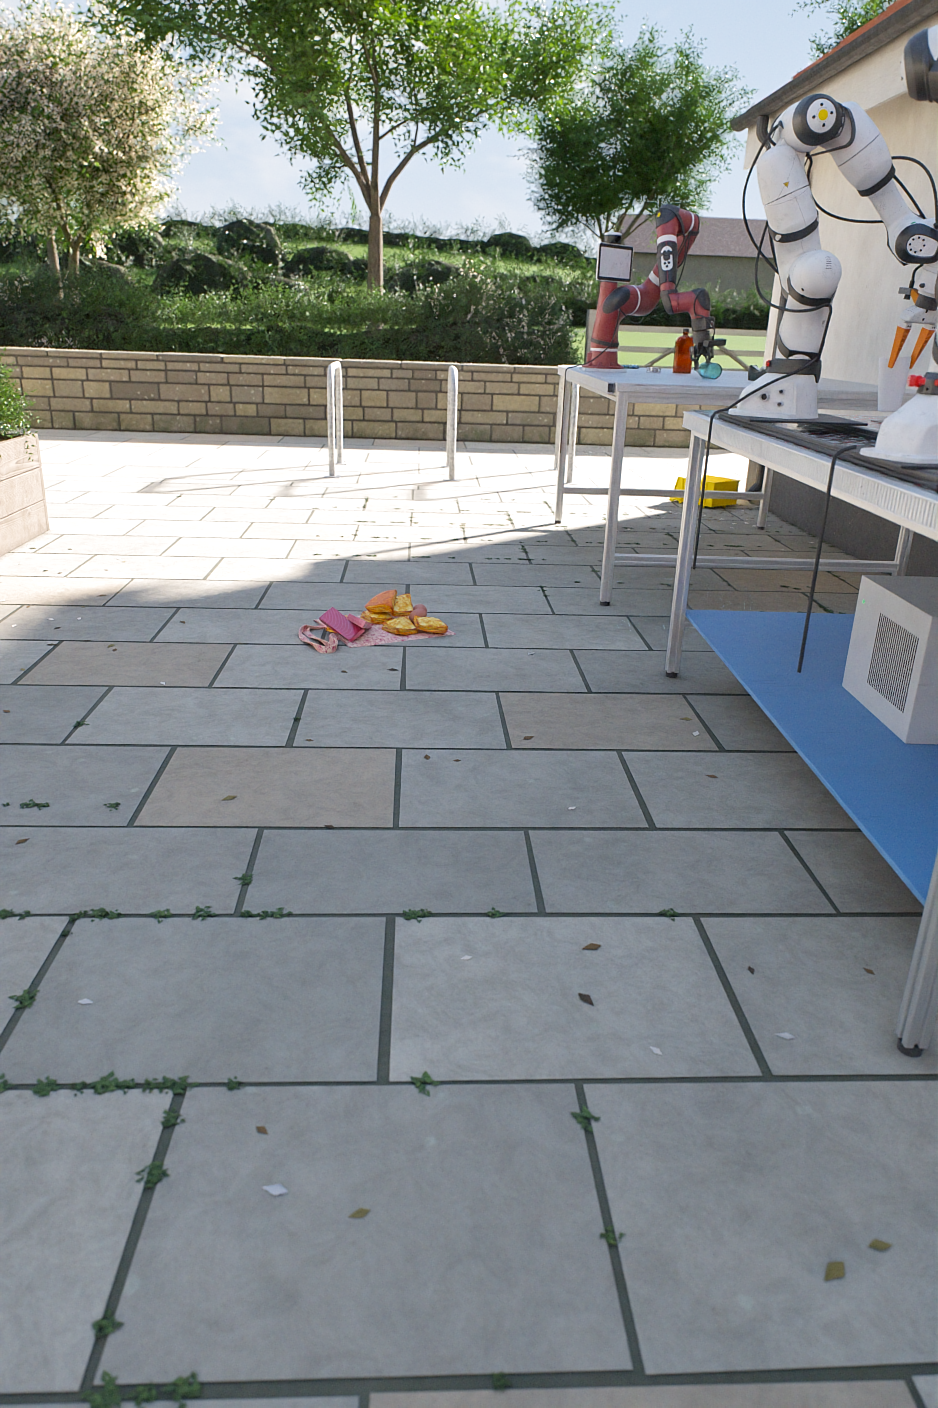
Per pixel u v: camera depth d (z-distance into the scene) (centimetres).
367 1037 155.7
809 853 216.7
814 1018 163.9
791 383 240.7
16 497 468.8
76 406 951.7
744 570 479.6
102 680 303.8
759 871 208.6
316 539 512.9
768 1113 143.4
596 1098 145.0
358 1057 151.4
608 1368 107.2
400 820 224.6
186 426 964.2
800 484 594.4
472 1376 106.1
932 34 156.9
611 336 468.6
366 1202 126.4
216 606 386.5
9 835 211.8
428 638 356.6
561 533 551.7
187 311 1340.1
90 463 745.9
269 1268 117.1
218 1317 111.2
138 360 940.4
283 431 970.3
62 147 1818.5
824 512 173.0
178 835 214.4
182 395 953.2
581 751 265.2
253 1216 123.9
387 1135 137.0
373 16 1289.6
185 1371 105.3
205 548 483.7
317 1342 108.8
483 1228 123.4
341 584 426.1
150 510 573.4
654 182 3634.5
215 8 1253.8
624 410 379.3
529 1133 138.3
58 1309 111.4
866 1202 129.2
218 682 305.8
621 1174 132.1
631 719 288.5
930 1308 115.3
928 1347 110.8
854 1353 109.8
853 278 527.1
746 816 232.4
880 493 160.1
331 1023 158.5
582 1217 125.4
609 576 403.1
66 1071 146.4
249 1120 138.7
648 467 841.3
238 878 198.7
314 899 192.5
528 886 199.8
